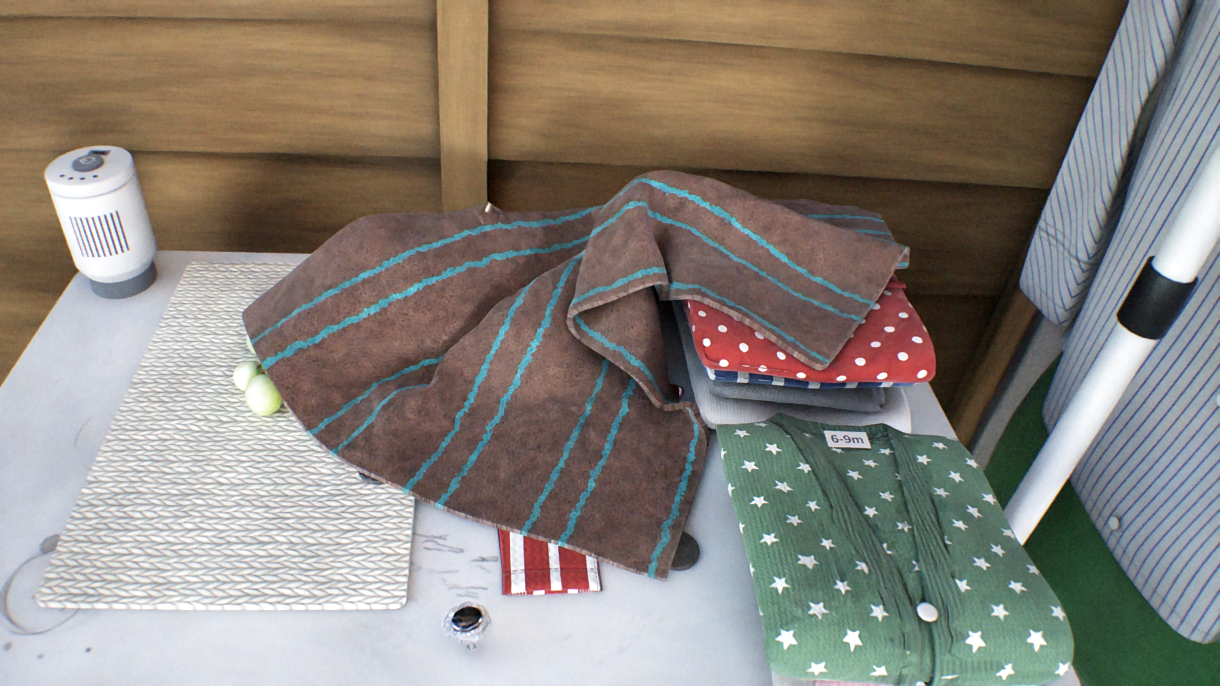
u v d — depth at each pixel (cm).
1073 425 51.8
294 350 52.6
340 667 41.3
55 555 43.6
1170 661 62.9
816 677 36.1
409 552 46.7
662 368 56.8
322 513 48.1
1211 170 40.6
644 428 55.9
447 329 57.4
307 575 44.7
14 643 39.8
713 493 52.8
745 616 46.0
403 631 43.3
